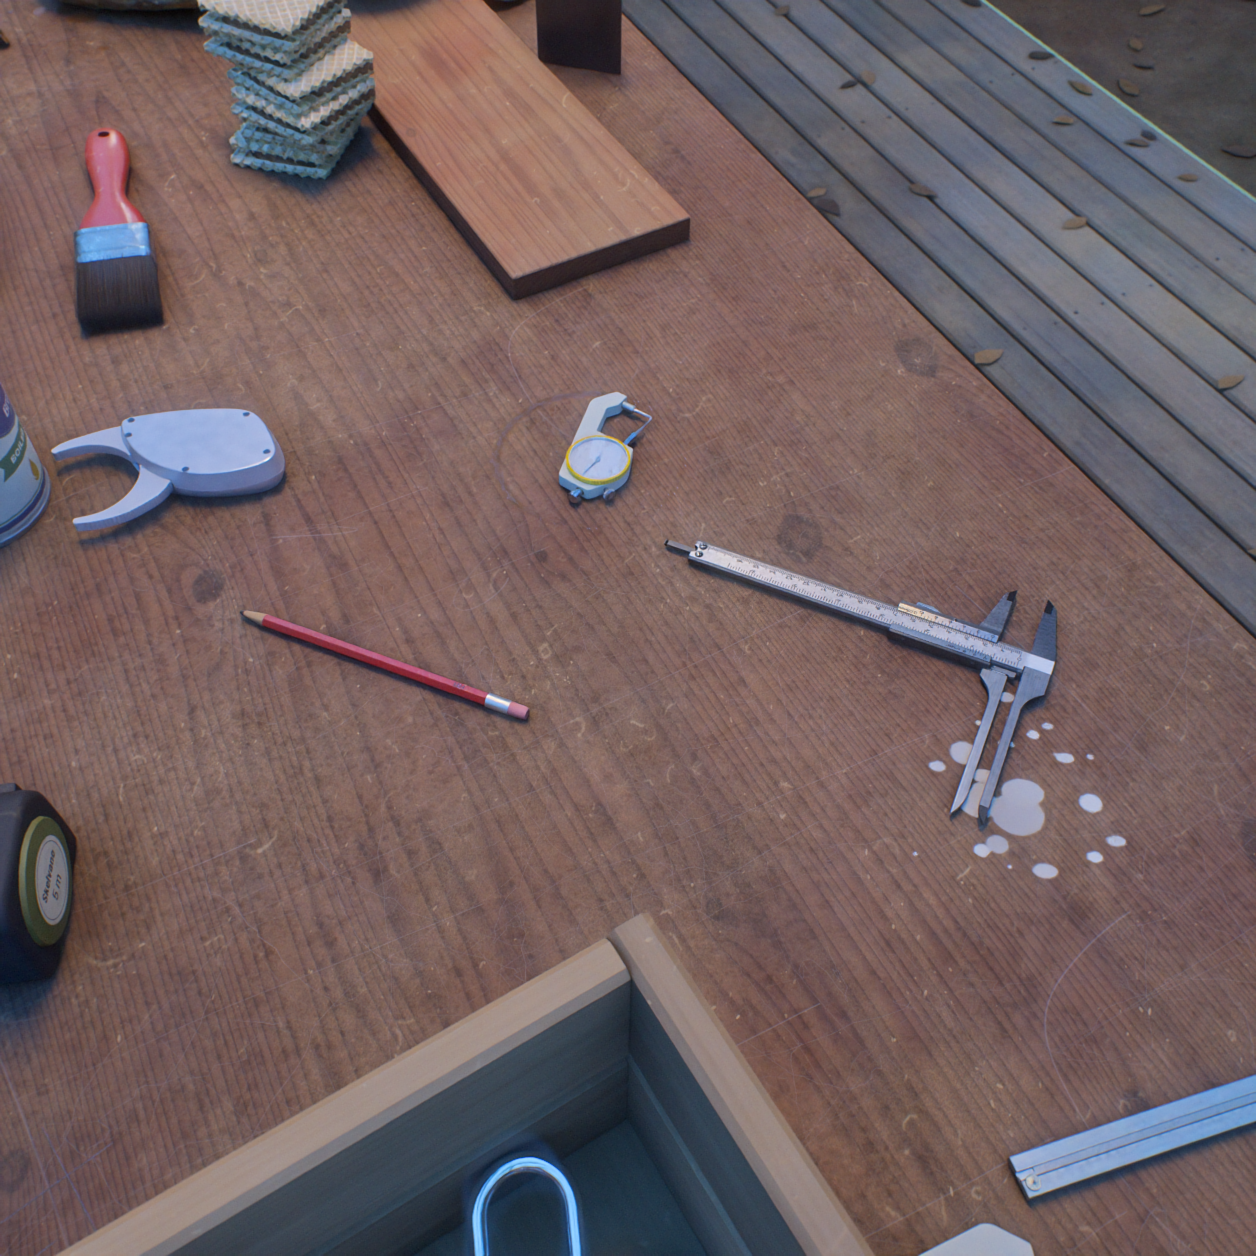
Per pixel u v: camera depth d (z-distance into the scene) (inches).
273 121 36.84
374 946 23.69
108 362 33.28
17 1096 22.12
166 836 25.06
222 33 35.85
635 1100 19.22
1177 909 24.18
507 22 43.45
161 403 32.38
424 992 23.16
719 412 32.25
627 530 29.87
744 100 96.13
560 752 26.21
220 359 33.38
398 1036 22.69
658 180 38.16
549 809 25.41
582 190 36.60
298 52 35.63
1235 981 23.36
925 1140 21.66
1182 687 27.21
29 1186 21.26
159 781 25.80
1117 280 83.45
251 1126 21.79
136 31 42.88
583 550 29.49
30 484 29.46
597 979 15.88
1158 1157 21.55
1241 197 88.58
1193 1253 20.70
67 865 23.92
